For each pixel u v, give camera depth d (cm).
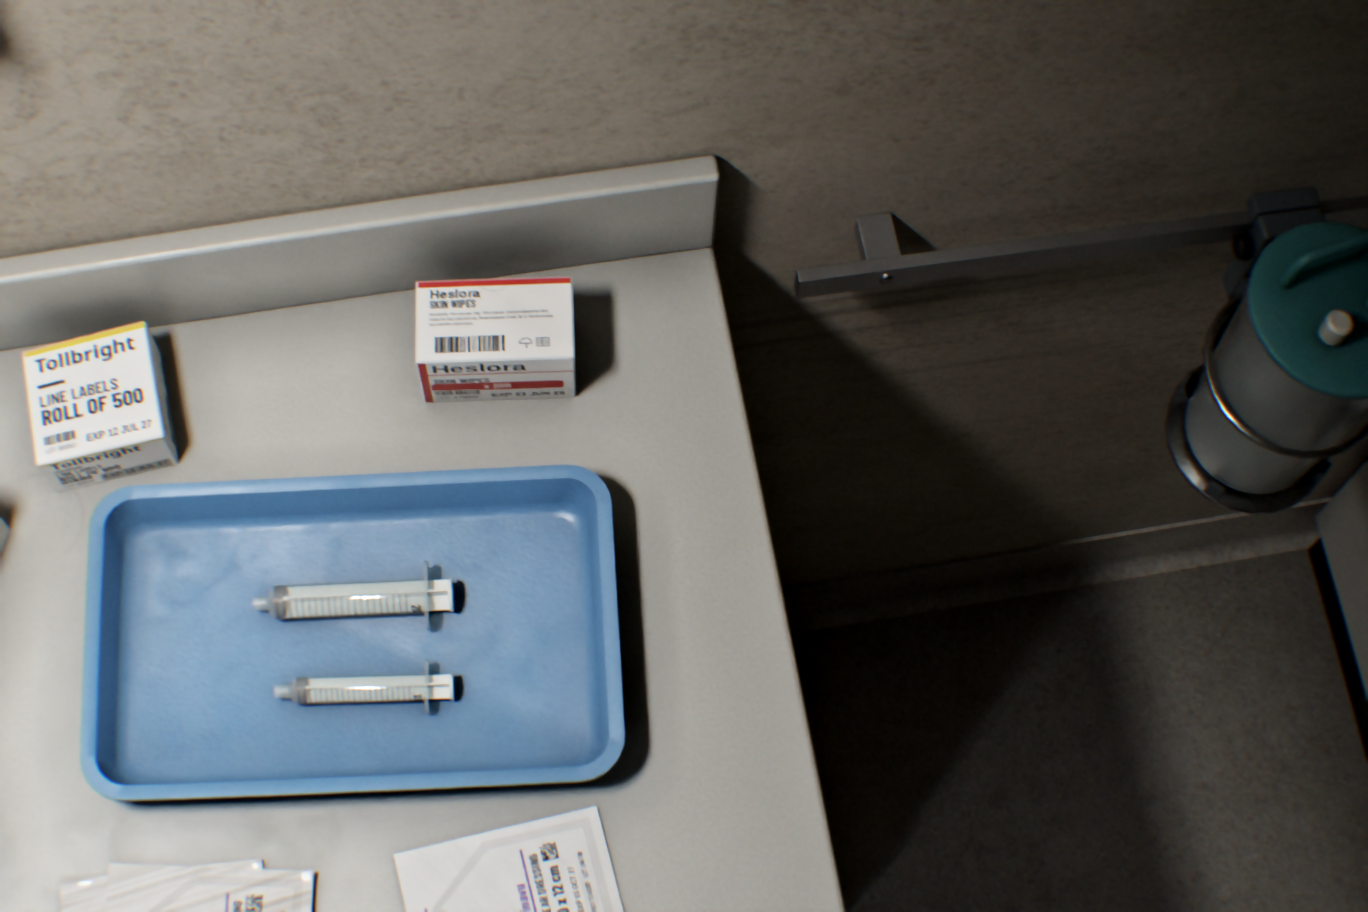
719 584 116.7
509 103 109.3
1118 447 179.4
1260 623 211.4
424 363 115.4
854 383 154.9
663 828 111.0
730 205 124.6
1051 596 212.0
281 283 119.8
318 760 111.5
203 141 107.2
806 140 118.6
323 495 115.2
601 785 111.9
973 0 107.2
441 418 120.4
